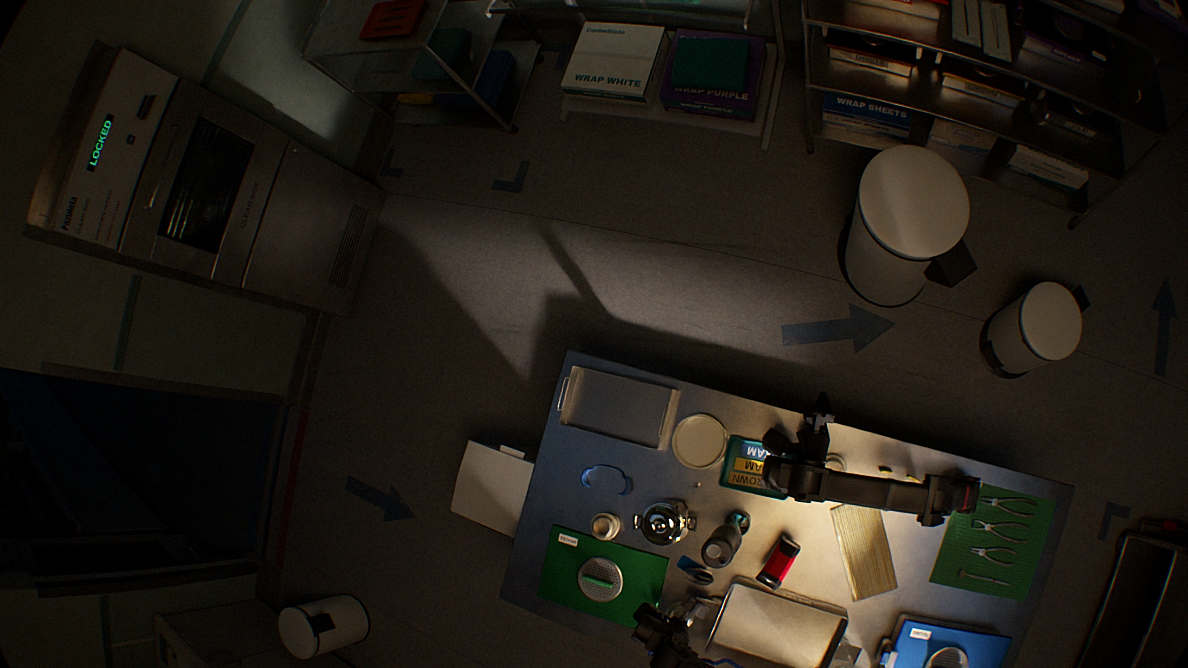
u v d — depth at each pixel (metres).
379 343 2.846
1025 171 1.817
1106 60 1.051
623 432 1.502
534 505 1.553
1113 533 1.678
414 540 2.649
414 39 1.948
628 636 1.428
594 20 2.602
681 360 2.377
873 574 1.258
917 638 1.124
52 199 1.295
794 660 1.288
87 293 1.651
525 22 2.459
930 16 1.316
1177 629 1.082
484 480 1.940
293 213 2.338
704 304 2.377
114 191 1.467
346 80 2.681
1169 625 1.104
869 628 1.245
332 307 2.724
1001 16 1.255
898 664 1.127
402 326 2.813
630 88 2.342
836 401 2.168
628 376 1.520
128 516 2.986
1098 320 1.825
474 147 2.825
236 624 2.451
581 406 1.548
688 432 1.449
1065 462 1.816
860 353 2.161
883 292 1.964
